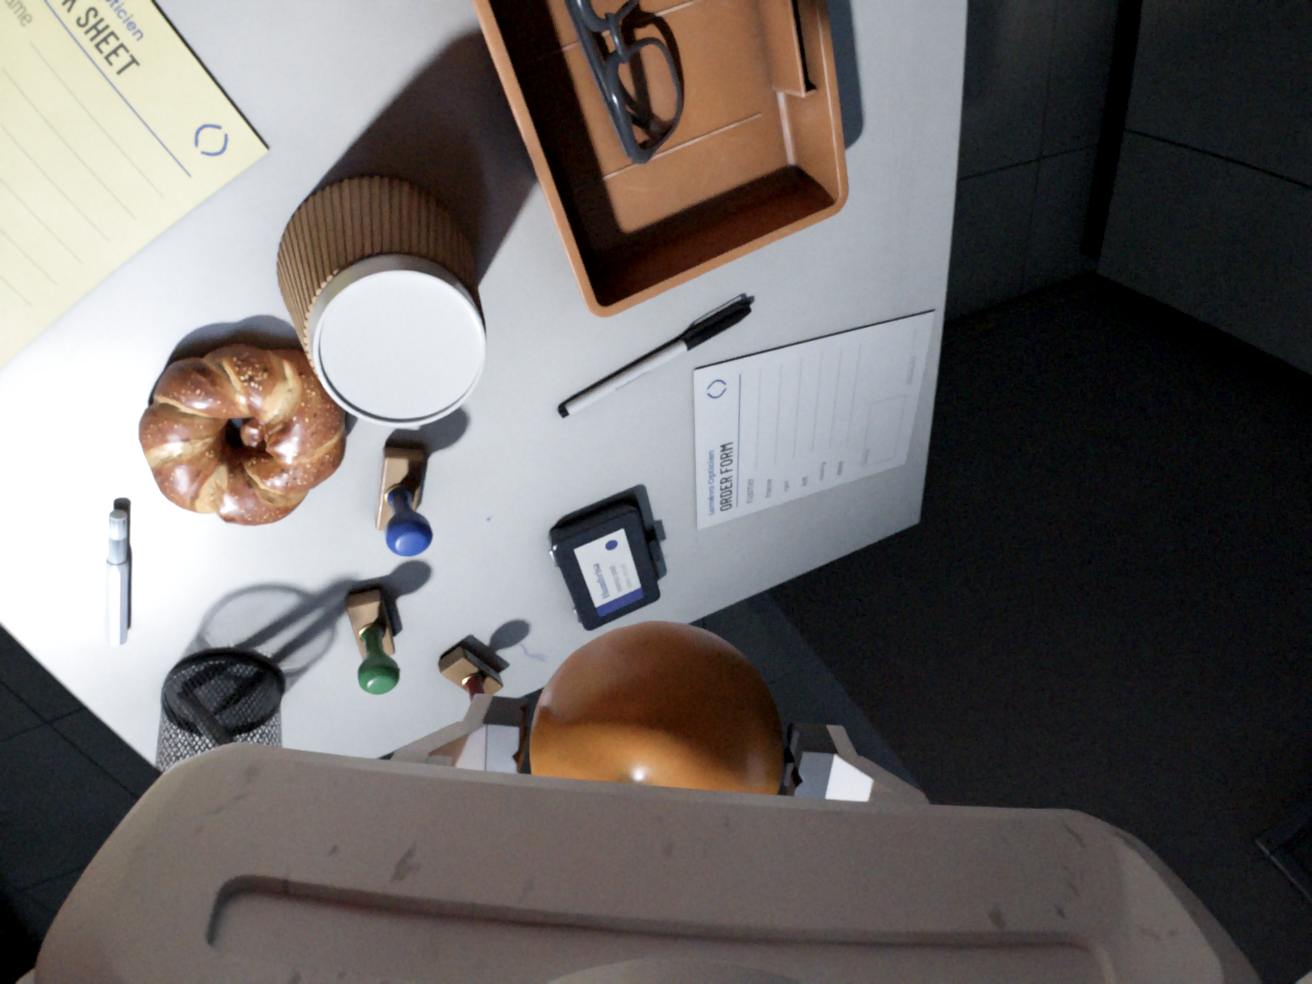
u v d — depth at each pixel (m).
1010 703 0.902
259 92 0.311
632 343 0.471
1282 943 0.631
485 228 0.392
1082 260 1.673
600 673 0.182
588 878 0.119
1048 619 0.988
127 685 0.463
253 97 0.311
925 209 0.500
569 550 0.528
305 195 0.345
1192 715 0.843
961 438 1.310
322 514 0.452
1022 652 0.955
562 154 0.382
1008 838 0.139
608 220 0.414
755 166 0.429
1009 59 1.277
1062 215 1.562
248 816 0.121
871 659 0.985
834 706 1.011
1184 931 0.109
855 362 0.556
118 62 0.277
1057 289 1.658
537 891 0.114
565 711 0.181
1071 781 0.812
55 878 1.508
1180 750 0.813
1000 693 0.915
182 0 0.275
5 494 0.361
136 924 0.094
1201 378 1.342
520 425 0.473
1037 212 1.528
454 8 0.323
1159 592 0.989
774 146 0.426
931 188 0.491
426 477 0.467
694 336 0.476
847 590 1.082
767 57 0.391
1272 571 0.979
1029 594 1.025
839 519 0.664
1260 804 0.744
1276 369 1.331
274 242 0.352
